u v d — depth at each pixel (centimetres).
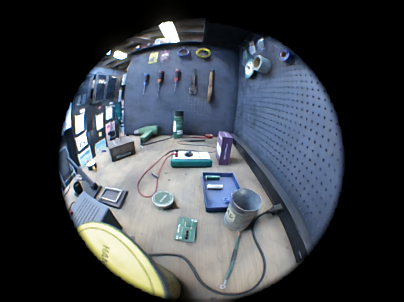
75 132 79.1
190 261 16.9
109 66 126.8
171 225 25.2
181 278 12.4
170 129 94.6
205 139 86.1
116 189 30.2
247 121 64.9
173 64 64.9
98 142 151.8
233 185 41.1
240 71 65.8
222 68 68.2
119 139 55.9
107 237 5.9
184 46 55.8
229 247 20.4
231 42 49.2
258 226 25.3
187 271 14.4
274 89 33.5
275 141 38.5
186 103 81.8
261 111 47.6
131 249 6.0
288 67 19.4
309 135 20.2
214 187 37.9
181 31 74.5
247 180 44.7
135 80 67.4
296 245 14.1
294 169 27.4
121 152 50.1
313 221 14.0
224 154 52.0
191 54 61.0
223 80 73.4
